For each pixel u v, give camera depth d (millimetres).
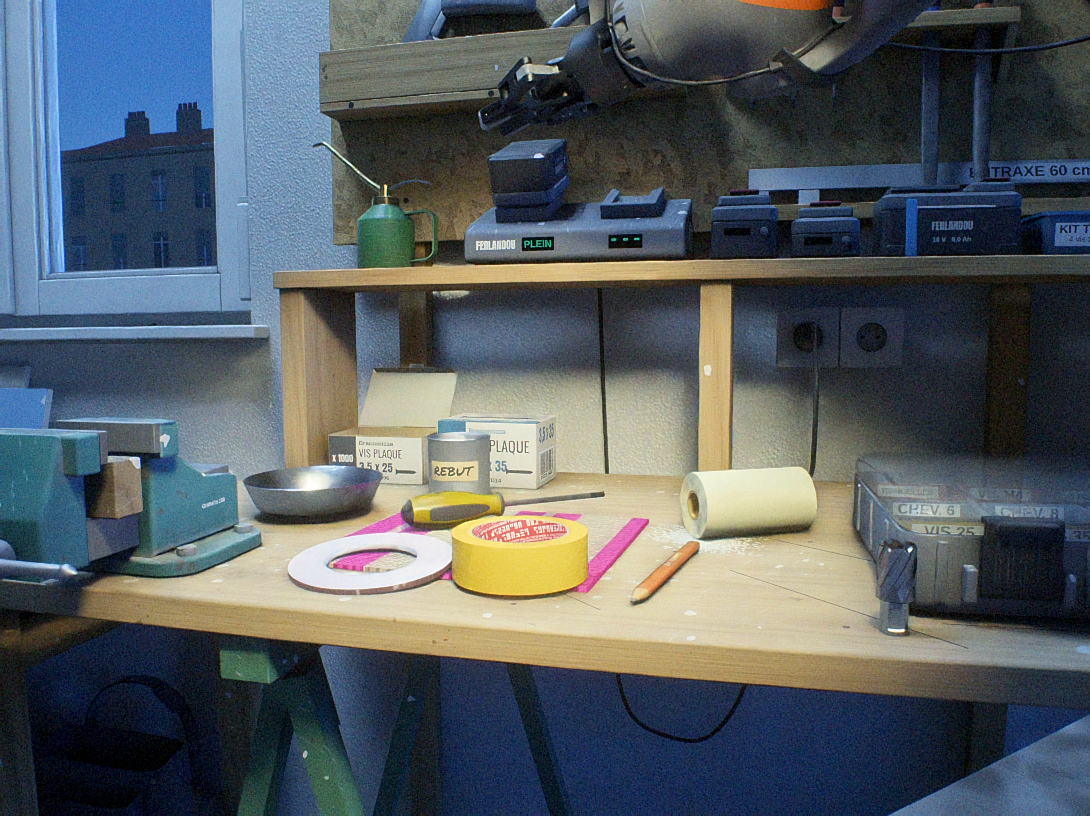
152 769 1314
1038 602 551
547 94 821
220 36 1402
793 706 1192
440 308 1264
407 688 1156
